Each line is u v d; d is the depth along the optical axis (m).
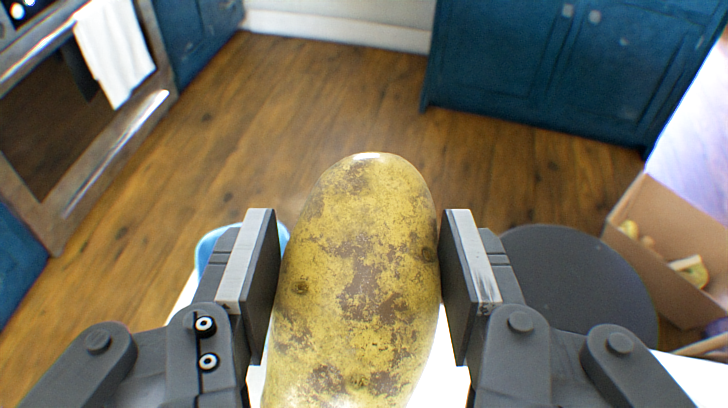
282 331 0.109
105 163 1.510
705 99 2.134
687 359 0.332
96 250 1.498
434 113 1.966
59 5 1.147
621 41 1.439
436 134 1.877
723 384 0.316
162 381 0.078
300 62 2.223
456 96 1.840
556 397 0.079
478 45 1.633
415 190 0.114
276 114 1.957
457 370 0.333
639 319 0.646
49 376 0.069
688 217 1.358
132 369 0.077
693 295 1.161
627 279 0.691
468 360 0.094
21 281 1.273
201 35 2.006
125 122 1.591
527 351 0.075
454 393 0.322
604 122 1.715
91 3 1.206
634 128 1.689
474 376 0.089
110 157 1.529
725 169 1.787
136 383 0.076
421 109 1.943
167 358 0.074
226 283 0.092
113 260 1.473
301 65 2.205
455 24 1.585
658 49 1.411
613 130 1.730
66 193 1.372
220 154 1.798
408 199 0.112
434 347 0.345
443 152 1.808
